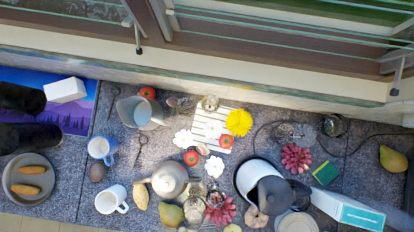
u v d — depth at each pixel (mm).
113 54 562
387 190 831
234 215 813
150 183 832
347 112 735
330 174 811
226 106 847
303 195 626
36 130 713
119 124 843
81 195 829
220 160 806
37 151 837
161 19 418
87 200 828
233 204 816
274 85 559
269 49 522
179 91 843
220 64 561
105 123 843
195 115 841
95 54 562
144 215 826
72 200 828
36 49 564
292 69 560
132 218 825
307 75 560
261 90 592
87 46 563
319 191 763
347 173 834
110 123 843
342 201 670
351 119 845
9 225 1663
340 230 823
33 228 1662
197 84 654
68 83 768
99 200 762
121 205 827
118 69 606
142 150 838
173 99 815
